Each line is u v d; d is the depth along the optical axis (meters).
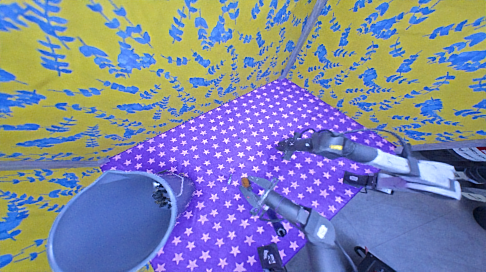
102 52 0.261
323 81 0.689
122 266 0.261
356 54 0.503
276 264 0.381
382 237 1.139
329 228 0.230
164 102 0.480
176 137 0.650
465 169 1.268
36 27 0.195
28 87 0.247
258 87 0.818
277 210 0.283
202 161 0.598
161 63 0.347
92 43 0.242
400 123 0.569
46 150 0.385
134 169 0.574
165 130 0.656
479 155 1.146
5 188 0.323
